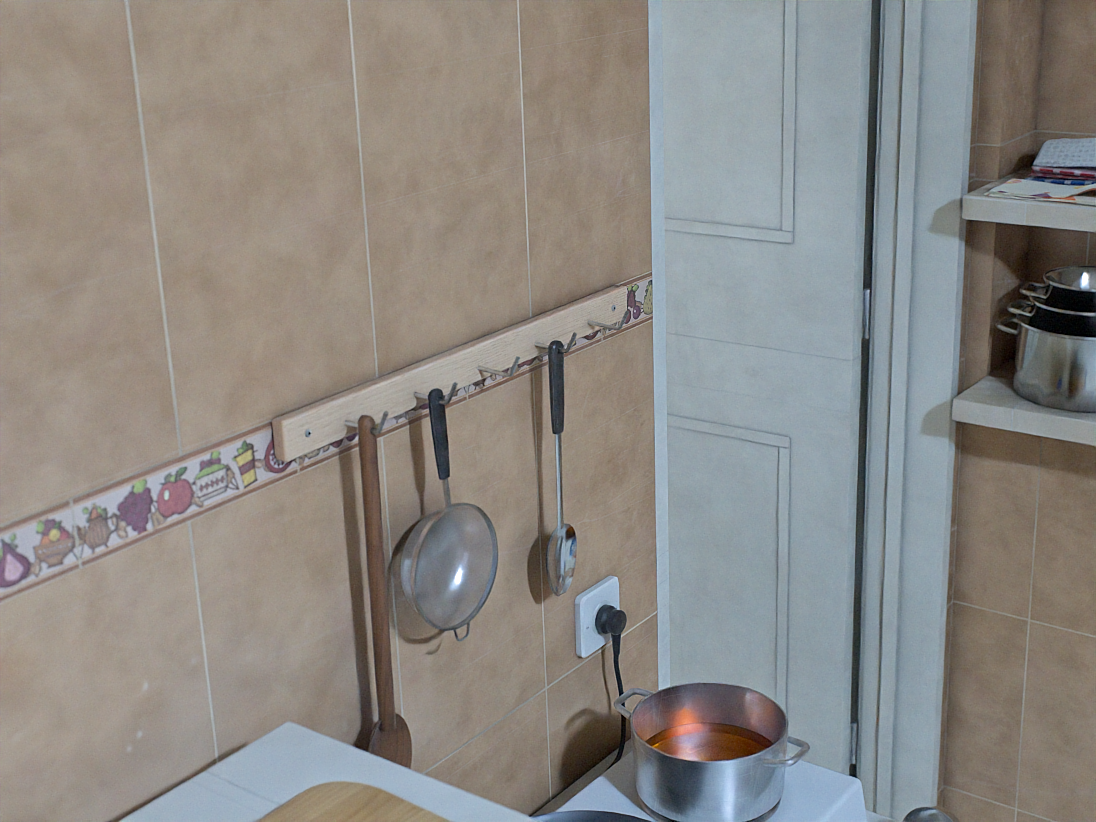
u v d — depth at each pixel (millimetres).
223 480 1408
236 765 1331
